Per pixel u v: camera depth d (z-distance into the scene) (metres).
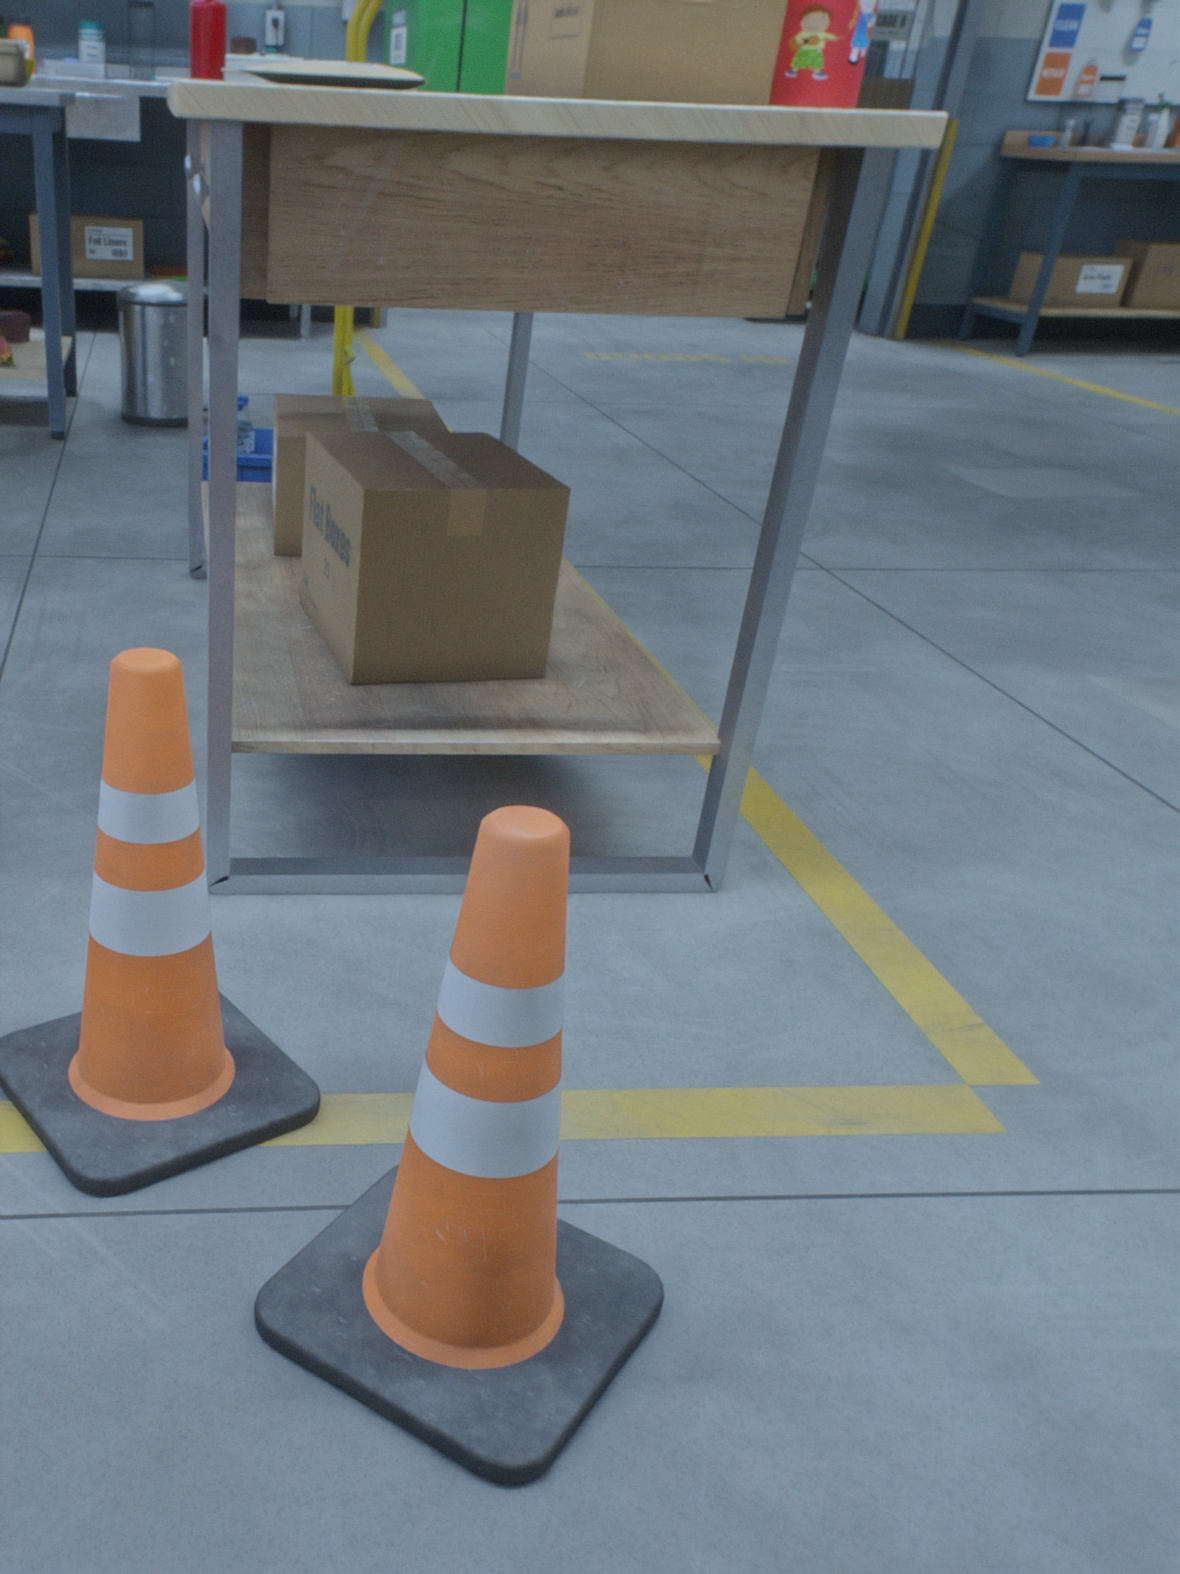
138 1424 1.064
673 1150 1.379
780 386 5.526
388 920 1.748
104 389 4.862
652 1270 1.202
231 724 1.668
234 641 2.036
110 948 1.289
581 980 1.646
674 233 1.476
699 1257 1.250
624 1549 0.993
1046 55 6.371
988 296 6.872
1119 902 1.878
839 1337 1.176
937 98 6.416
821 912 1.817
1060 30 6.328
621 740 1.771
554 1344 1.123
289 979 1.618
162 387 4.296
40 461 3.865
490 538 1.837
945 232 6.708
